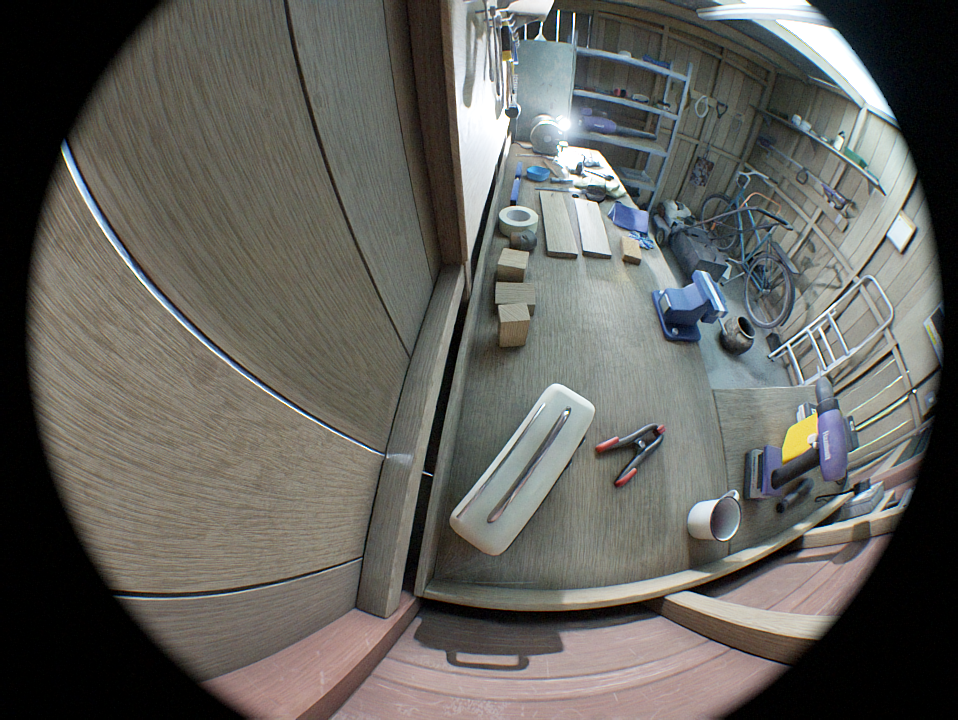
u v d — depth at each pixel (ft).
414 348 1.301
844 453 0.418
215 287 0.284
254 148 0.290
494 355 1.913
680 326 1.956
